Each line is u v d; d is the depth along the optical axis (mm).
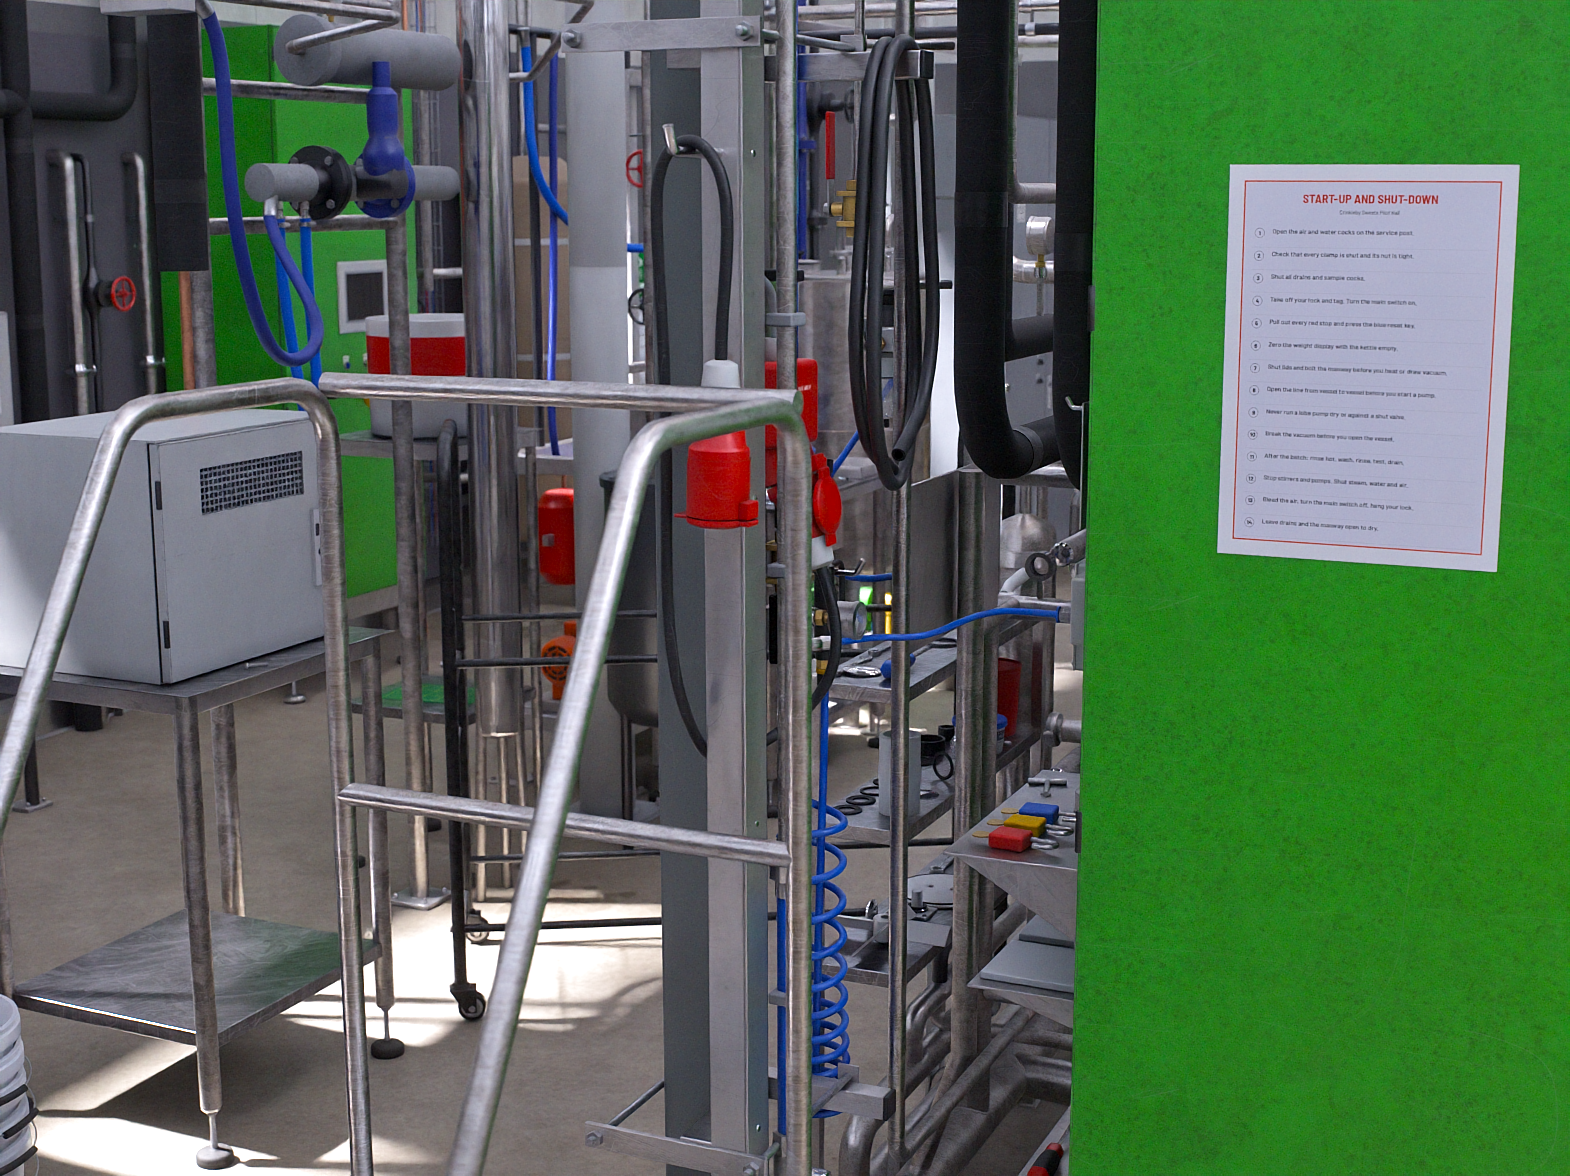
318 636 4085
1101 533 2337
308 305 4178
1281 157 2184
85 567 1793
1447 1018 2267
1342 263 2176
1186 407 2272
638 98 10354
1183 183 2231
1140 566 2324
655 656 4403
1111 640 2353
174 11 3459
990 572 3231
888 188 9065
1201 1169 2417
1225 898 2349
